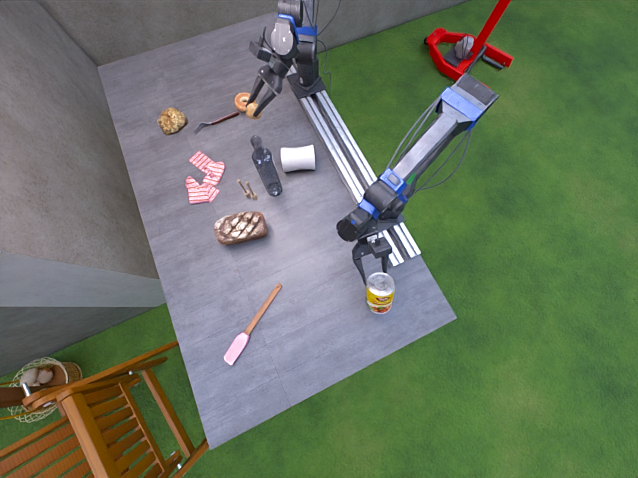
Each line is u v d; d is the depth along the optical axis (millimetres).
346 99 1968
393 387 1414
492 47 2022
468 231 1676
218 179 887
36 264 671
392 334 763
